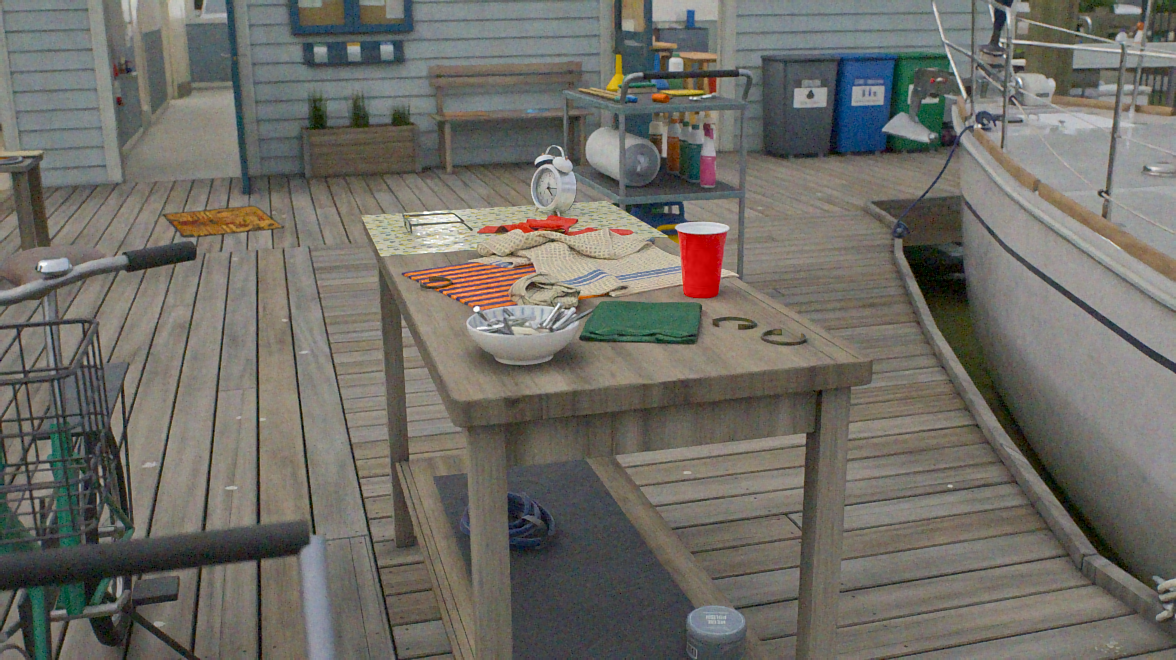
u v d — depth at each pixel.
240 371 4.426
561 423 1.604
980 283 5.416
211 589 2.784
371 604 2.708
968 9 10.642
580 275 2.123
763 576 2.815
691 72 4.486
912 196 7.673
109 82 8.895
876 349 4.596
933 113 10.125
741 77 10.246
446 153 9.254
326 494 3.316
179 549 0.898
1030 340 4.484
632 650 2.063
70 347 4.765
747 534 3.039
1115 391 3.636
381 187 8.702
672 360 1.670
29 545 1.723
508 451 1.595
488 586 1.626
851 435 3.705
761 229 6.962
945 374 4.284
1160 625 2.547
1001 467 3.437
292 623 2.631
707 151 4.764
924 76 7.297
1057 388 4.206
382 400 4.090
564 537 2.500
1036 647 2.486
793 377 1.635
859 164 9.558
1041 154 5.149
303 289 5.668
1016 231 4.622
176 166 9.996
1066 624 2.578
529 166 9.668
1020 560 2.872
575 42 9.781
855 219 7.232
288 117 9.326
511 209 2.866
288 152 9.401
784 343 1.733
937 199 7.662
